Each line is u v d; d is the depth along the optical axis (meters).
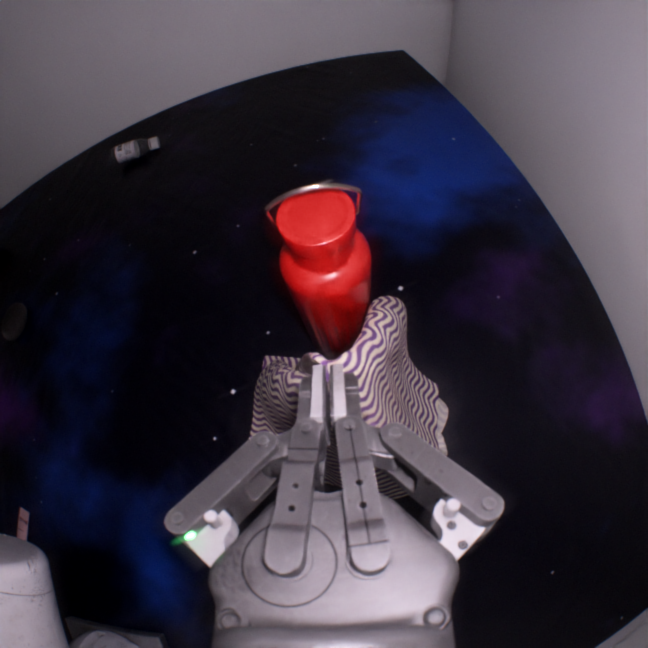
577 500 0.301
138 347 0.450
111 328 0.469
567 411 0.345
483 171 0.497
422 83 0.618
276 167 0.548
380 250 0.459
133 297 0.485
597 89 0.367
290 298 0.448
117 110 0.710
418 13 0.642
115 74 0.609
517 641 0.240
